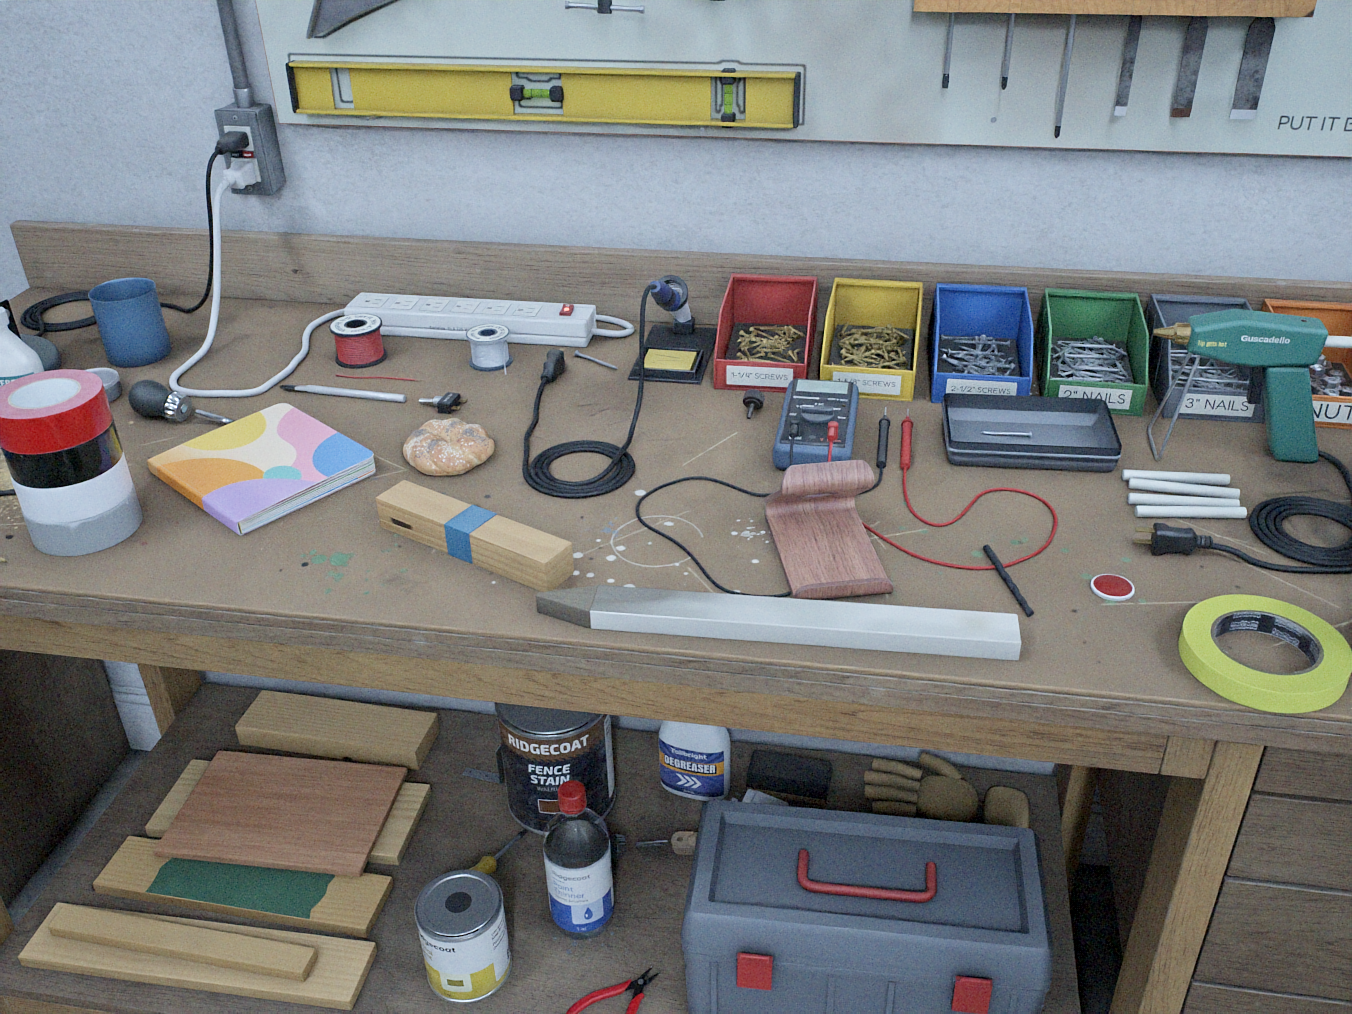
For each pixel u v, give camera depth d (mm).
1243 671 944
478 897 1521
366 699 2068
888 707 1066
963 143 1395
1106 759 1054
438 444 1248
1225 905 1123
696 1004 1479
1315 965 1143
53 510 1115
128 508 1162
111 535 1150
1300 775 1029
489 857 1700
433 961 1507
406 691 1159
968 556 1114
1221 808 1060
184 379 1451
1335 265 1412
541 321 1493
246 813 1771
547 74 1436
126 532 1163
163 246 1631
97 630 1189
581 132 1466
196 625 1091
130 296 1506
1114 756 1051
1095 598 1058
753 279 1492
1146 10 1243
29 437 1075
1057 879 1682
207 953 1561
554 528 1166
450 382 1430
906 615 1012
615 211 1531
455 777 1867
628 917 1642
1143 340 1344
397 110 1477
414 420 1354
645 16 1382
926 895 1418
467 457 1248
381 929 1633
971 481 1223
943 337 1474
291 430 1298
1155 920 1180
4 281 1748
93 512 1129
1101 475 1228
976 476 1231
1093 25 1306
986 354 1413
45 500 1110
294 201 1601
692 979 1454
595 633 1030
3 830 1902
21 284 1745
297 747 1912
